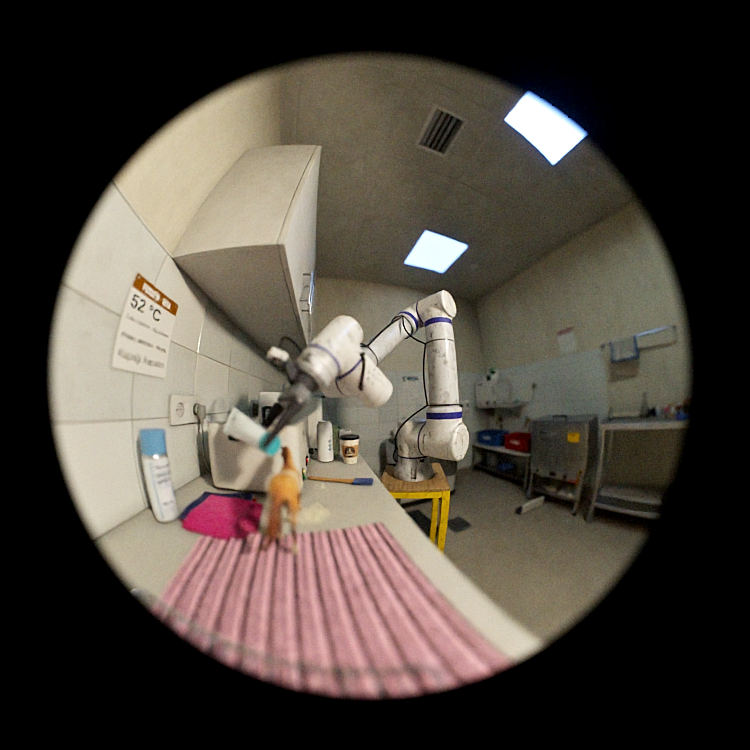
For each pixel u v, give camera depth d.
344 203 1.208
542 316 1.693
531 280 1.759
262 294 0.540
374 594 0.139
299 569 0.174
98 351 0.113
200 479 0.391
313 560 0.198
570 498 0.887
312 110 0.402
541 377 1.756
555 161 0.420
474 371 2.676
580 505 0.846
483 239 1.507
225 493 0.333
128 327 0.180
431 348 0.790
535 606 0.279
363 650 0.061
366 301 2.387
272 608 0.098
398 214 1.338
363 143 0.681
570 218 0.834
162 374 0.298
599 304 0.963
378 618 0.102
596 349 1.060
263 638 0.055
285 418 0.309
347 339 0.455
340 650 0.059
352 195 1.131
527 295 1.865
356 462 0.728
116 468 0.127
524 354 2.010
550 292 1.527
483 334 2.754
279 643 0.054
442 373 0.746
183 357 0.388
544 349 1.709
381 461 2.149
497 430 2.356
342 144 0.679
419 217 1.357
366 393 0.496
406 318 0.839
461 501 1.641
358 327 0.489
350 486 0.499
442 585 0.144
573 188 0.538
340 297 2.308
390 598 0.132
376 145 0.698
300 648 0.055
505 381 2.194
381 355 0.721
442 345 0.761
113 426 0.142
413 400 2.351
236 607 0.081
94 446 0.089
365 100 0.370
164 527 0.154
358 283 2.398
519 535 0.883
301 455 0.496
